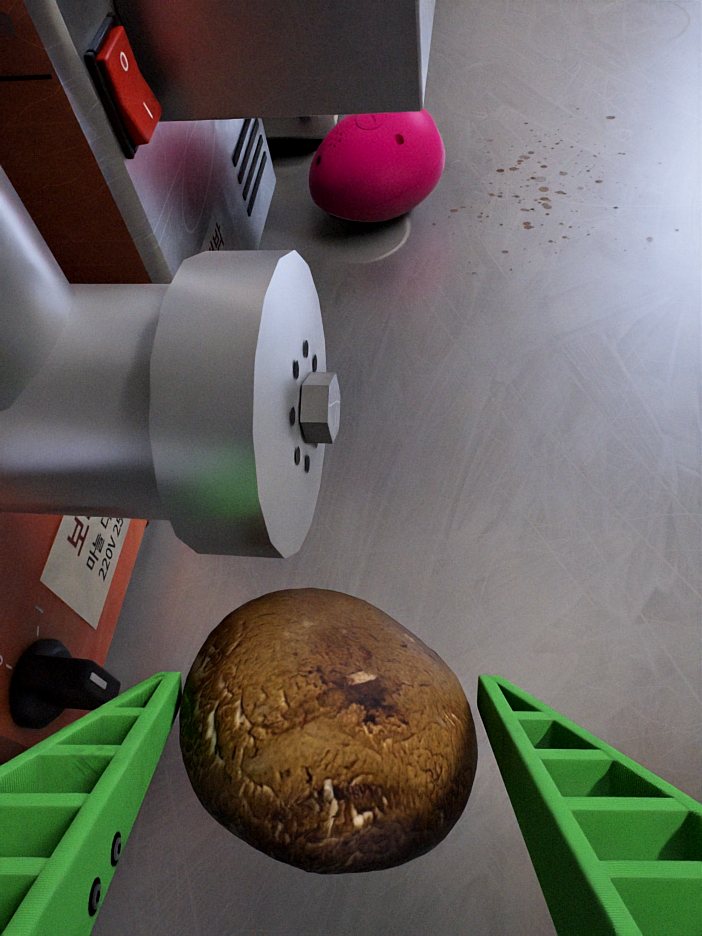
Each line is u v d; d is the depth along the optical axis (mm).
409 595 309
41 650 234
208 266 149
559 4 542
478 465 339
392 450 349
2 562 222
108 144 249
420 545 321
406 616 304
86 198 264
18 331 140
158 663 306
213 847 266
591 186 432
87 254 287
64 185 260
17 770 109
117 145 251
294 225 445
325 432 162
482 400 359
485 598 305
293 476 158
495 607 302
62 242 283
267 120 456
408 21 239
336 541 327
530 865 252
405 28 241
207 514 146
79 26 226
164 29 250
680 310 375
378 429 357
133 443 148
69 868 87
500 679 148
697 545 306
